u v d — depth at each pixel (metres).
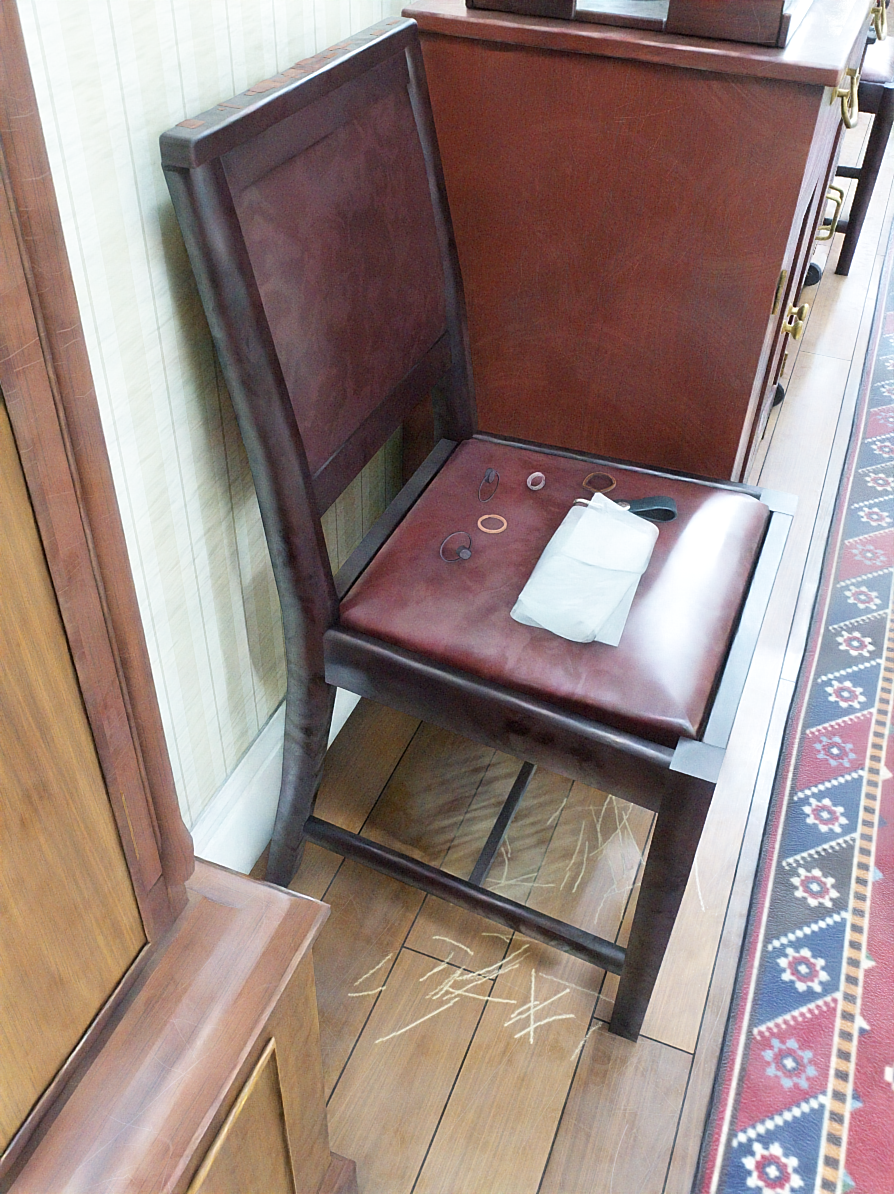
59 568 0.425
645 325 1.207
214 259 0.816
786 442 2.144
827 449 2.129
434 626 1.018
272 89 0.858
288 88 0.865
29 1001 0.495
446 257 1.157
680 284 1.164
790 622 1.737
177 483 0.986
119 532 0.478
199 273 0.829
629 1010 1.163
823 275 2.747
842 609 1.757
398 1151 1.103
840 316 2.574
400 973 1.252
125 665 0.521
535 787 1.465
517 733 0.979
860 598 1.779
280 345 0.897
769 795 1.468
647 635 1.009
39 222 0.383
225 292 0.830
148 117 0.811
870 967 1.271
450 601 1.038
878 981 1.258
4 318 0.386
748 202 1.088
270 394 0.886
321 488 0.992
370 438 1.068
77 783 0.485
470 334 1.296
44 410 0.420
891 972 1.267
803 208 1.215
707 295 1.161
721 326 1.176
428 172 1.102
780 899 1.337
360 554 1.121
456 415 1.268
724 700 0.979
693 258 1.143
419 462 1.440
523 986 1.244
